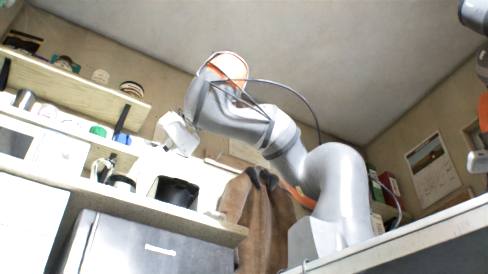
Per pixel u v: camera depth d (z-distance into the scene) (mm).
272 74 2620
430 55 2511
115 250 1110
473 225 683
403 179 2664
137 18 2341
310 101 2787
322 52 2498
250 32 2399
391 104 2804
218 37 2425
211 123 1146
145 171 1994
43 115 1759
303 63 2557
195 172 2149
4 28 2029
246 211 2014
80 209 1209
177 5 2280
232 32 2400
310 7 2283
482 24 1179
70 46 2242
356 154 1163
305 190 1198
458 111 2460
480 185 2166
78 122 1972
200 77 1140
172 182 1669
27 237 1011
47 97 1939
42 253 1006
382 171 2862
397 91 2720
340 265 824
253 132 1149
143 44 2467
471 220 689
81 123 1977
